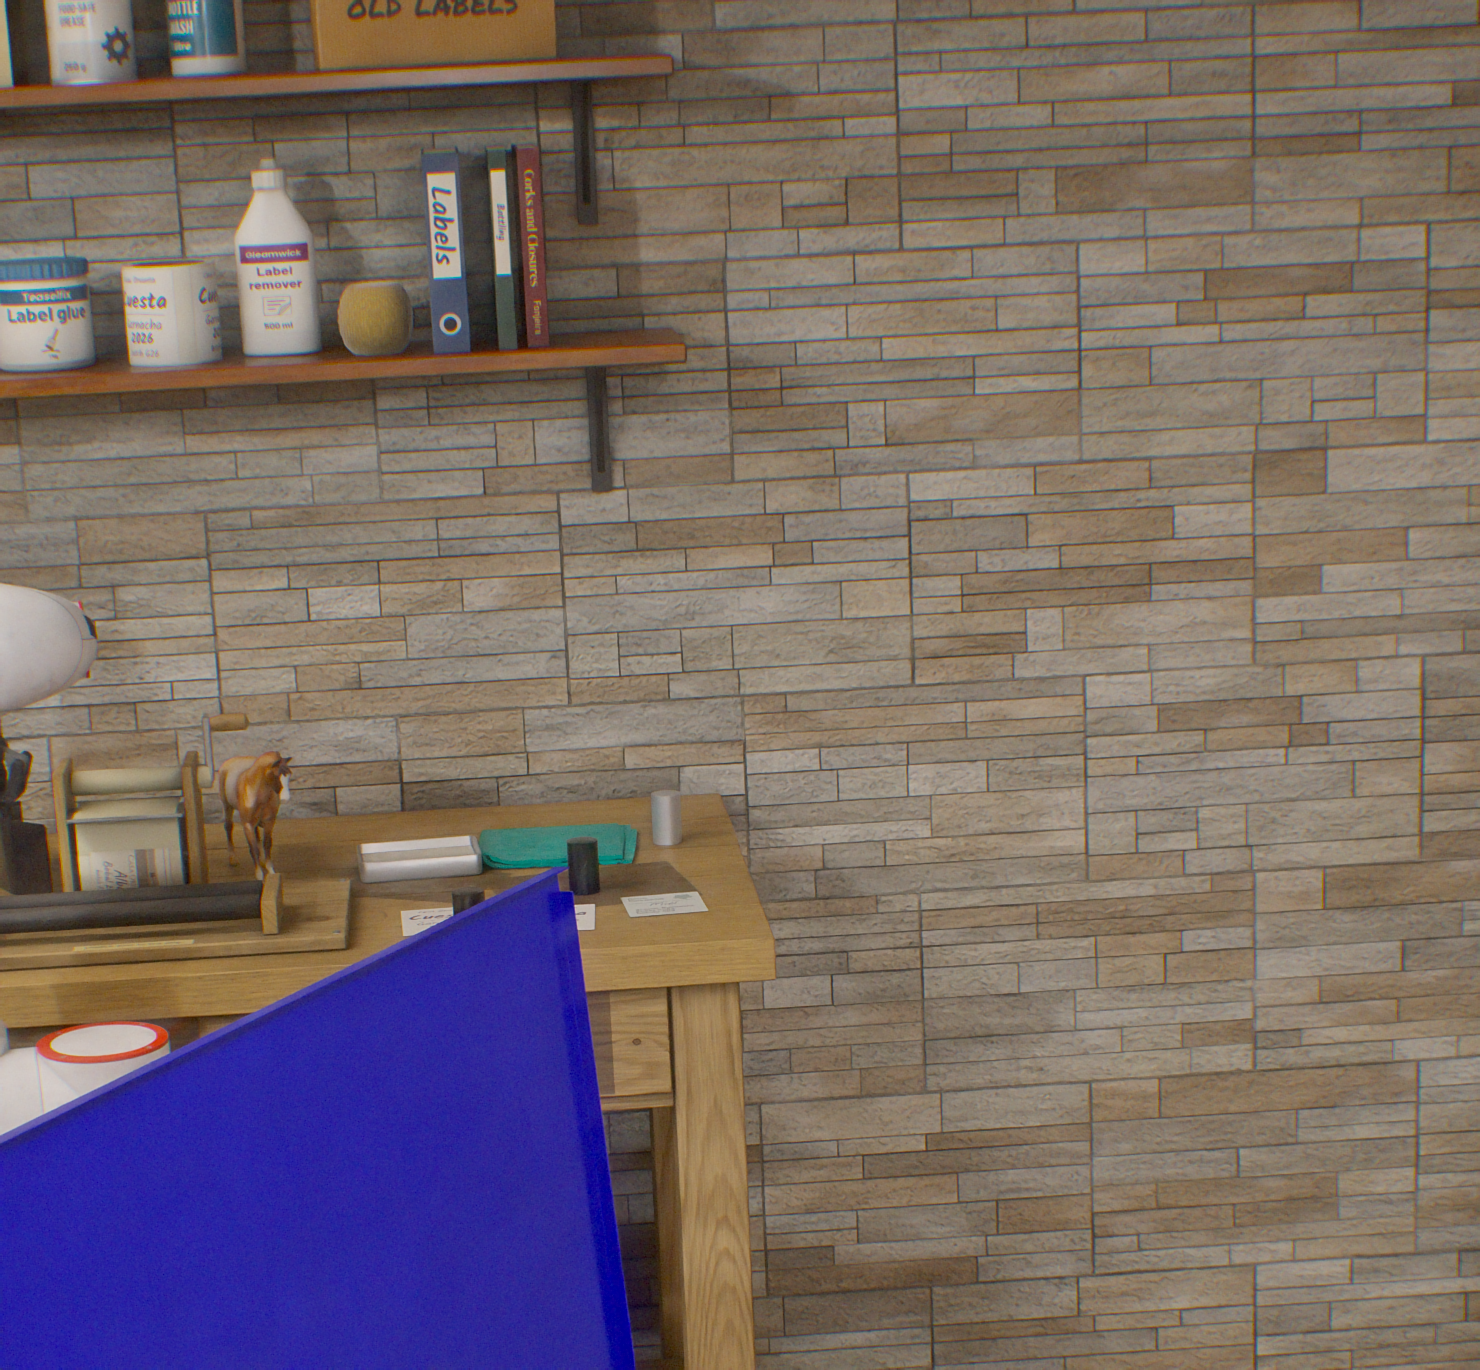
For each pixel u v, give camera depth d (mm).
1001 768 3975
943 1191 4108
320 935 3349
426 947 1926
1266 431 3889
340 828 3863
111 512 3836
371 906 3513
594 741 3940
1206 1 3763
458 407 3827
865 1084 4070
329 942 3348
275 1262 1796
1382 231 3839
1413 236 3843
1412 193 3832
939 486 3882
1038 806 3993
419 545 3867
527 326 3642
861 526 3889
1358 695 3978
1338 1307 4181
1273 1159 4123
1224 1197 4135
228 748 3916
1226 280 3843
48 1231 1631
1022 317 3839
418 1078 1919
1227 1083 4095
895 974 4031
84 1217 1655
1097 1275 4152
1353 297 3855
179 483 3832
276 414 3818
